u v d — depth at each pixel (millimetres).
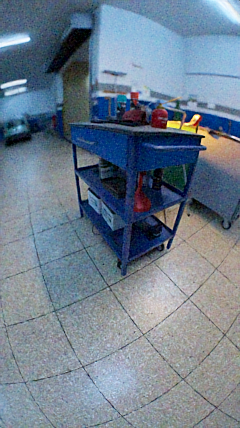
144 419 218
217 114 2742
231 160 1075
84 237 1321
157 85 2786
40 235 1314
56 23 1279
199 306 800
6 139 5946
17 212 1592
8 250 1132
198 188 1523
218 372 389
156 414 241
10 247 1162
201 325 689
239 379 274
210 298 834
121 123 613
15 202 1770
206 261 1101
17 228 1371
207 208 1738
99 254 1177
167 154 603
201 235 1352
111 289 938
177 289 924
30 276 962
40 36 1707
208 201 1457
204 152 1301
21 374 382
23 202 1769
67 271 1034
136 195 791
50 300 836
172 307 820
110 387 419
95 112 2709
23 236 1287
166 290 924
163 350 596
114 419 228
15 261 1050
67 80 4891
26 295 834
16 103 8476
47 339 620
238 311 700
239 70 1510
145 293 914
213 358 483
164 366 512
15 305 755
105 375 482
